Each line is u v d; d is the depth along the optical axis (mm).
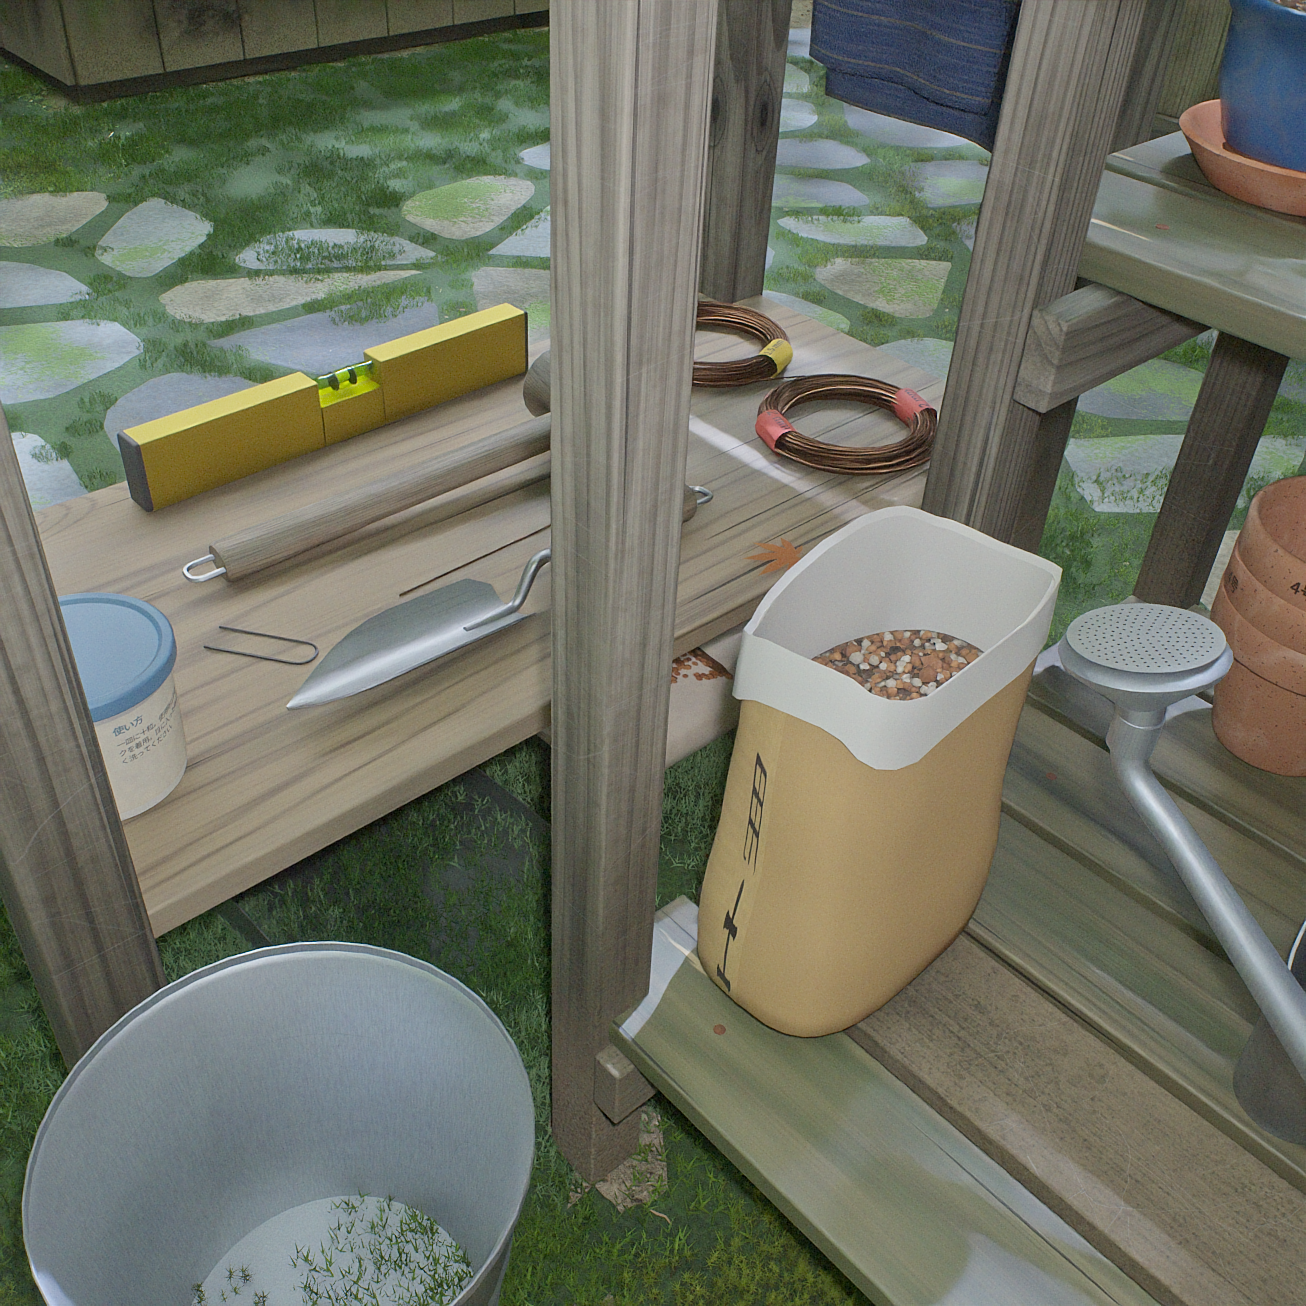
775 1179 579
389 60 2374
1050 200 549
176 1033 606
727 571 801
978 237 581
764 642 522
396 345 912
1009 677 554
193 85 2237
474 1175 647
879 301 1652
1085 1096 618
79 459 1282
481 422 931
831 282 1692
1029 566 582
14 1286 656
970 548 607
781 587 562
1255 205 634
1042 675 862
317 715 684
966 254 1789
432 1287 665
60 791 510
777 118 1035
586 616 493
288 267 1654
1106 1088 622
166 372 1428
